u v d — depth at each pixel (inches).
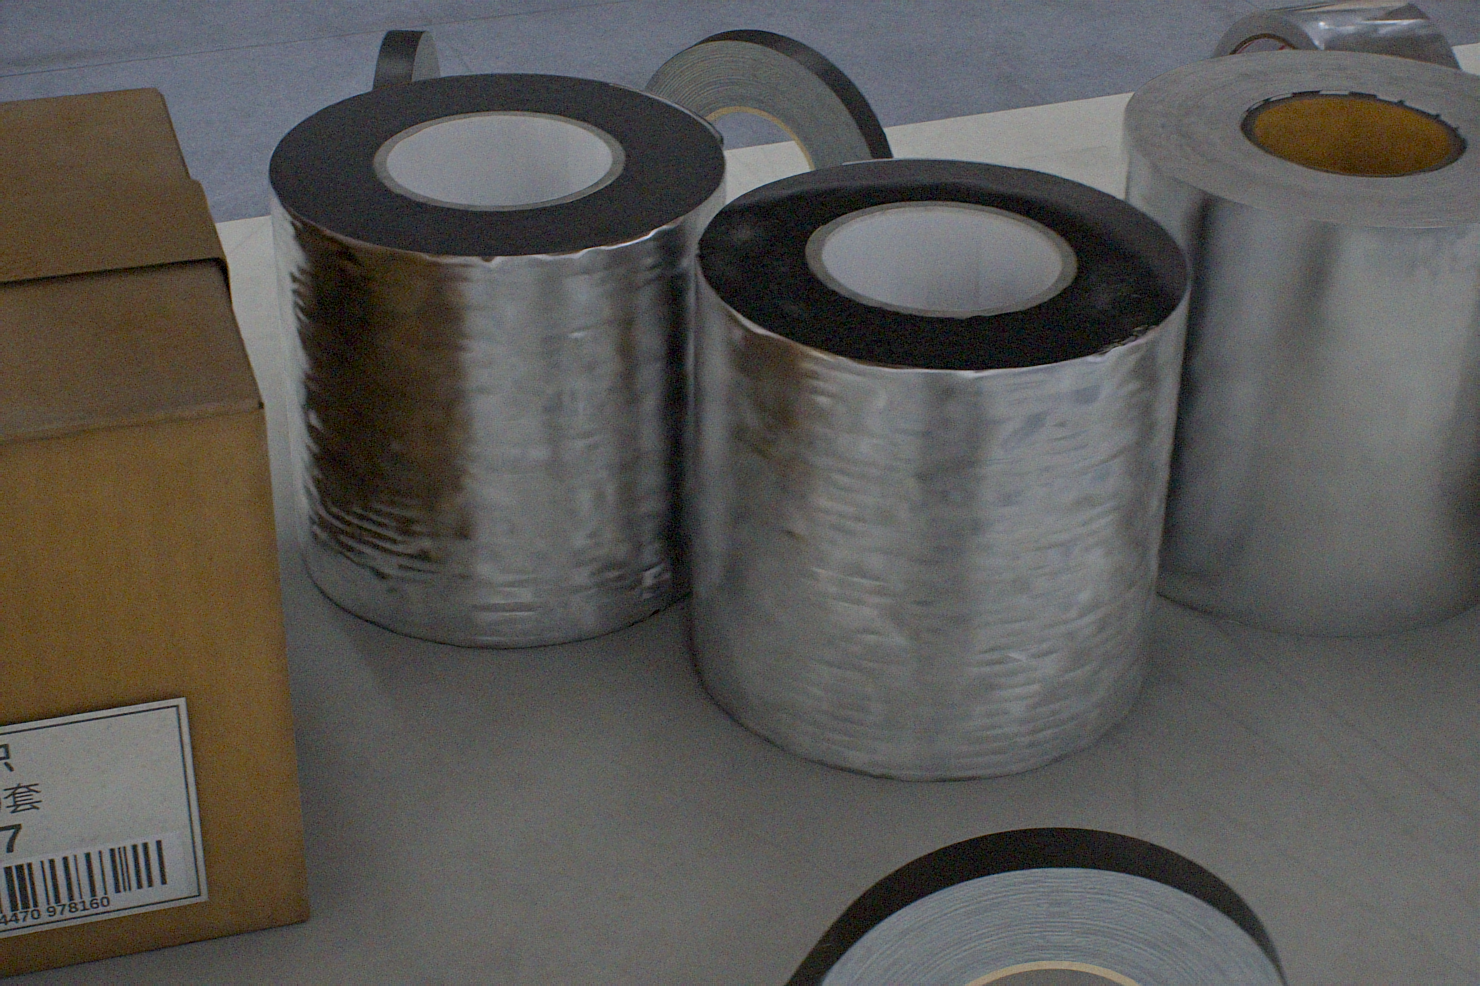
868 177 28.86
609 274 27.44
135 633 23.09
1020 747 27.41
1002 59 69.29
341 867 26.08
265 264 38.02
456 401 27.84
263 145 63.62
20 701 23.09
